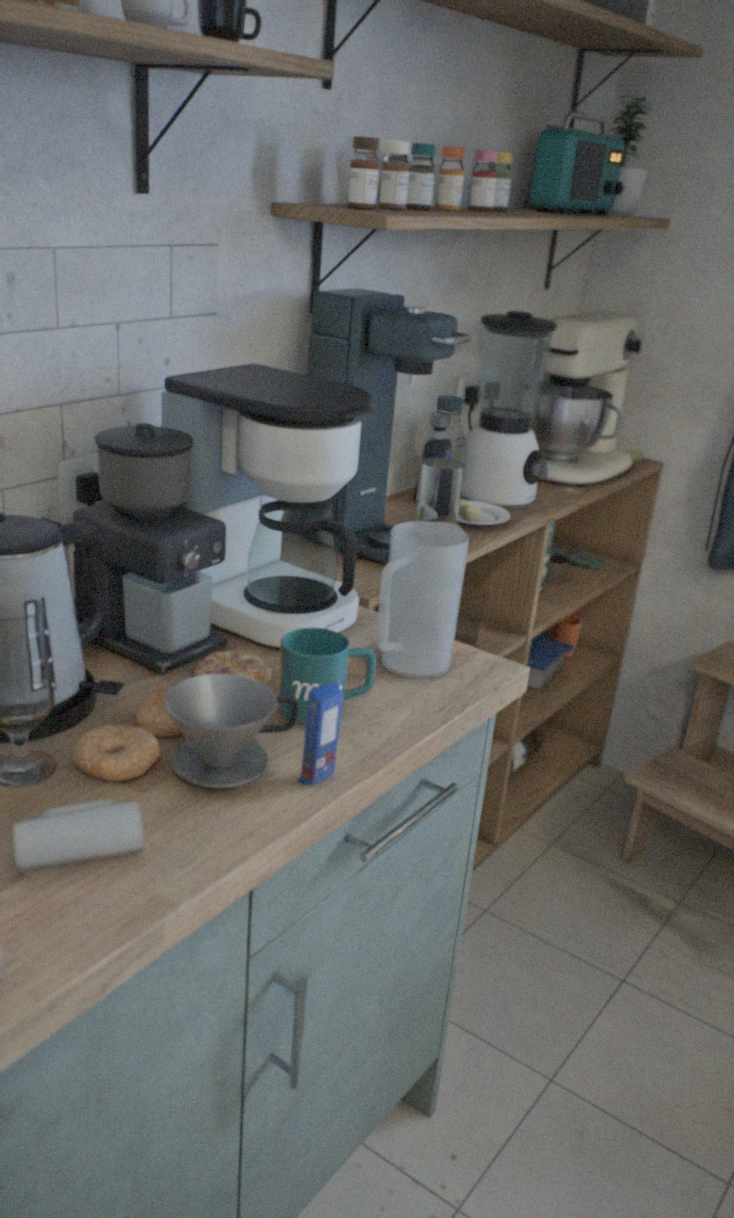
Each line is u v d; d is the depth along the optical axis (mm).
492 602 2198
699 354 2427
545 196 2051
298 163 1596
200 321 1523
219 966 1064
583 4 1708
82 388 1385
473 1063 1904
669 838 2611
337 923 1256
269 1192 1338
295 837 1029
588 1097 1854
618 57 2323
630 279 2469
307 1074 1321
